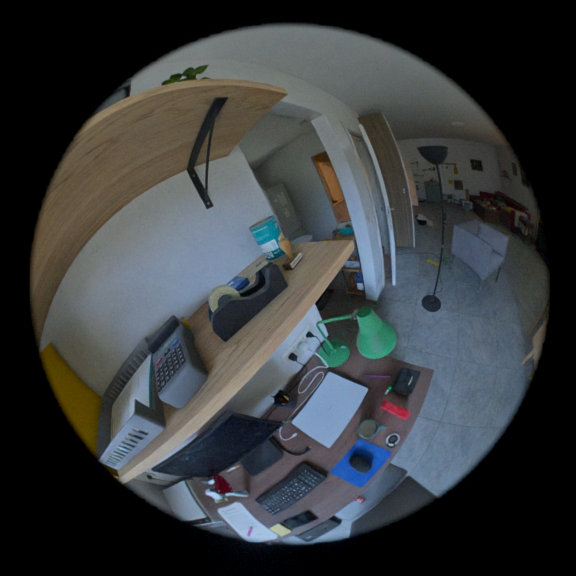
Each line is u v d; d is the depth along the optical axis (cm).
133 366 22.5
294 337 68.0
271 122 112.1
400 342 117.0
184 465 13.8
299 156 224.3
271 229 35.9
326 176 343.6
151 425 7.8
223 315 20.6
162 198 25.5
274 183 310.5
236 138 25.6
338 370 65.0
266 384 59.7
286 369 67.6
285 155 237.6
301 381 67.7
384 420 35.2
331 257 29.1
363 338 38.6
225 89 7.0
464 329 76.9
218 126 16.8
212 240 38.2
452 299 108.5
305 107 49.8
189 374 14.4
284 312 22.0
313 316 75.9
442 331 95.0
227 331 21.4
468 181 165.8
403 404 36.2
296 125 138.7
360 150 142.5
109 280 18.4
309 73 31.1
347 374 61.2
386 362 56.0
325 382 61.0
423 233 229.9
